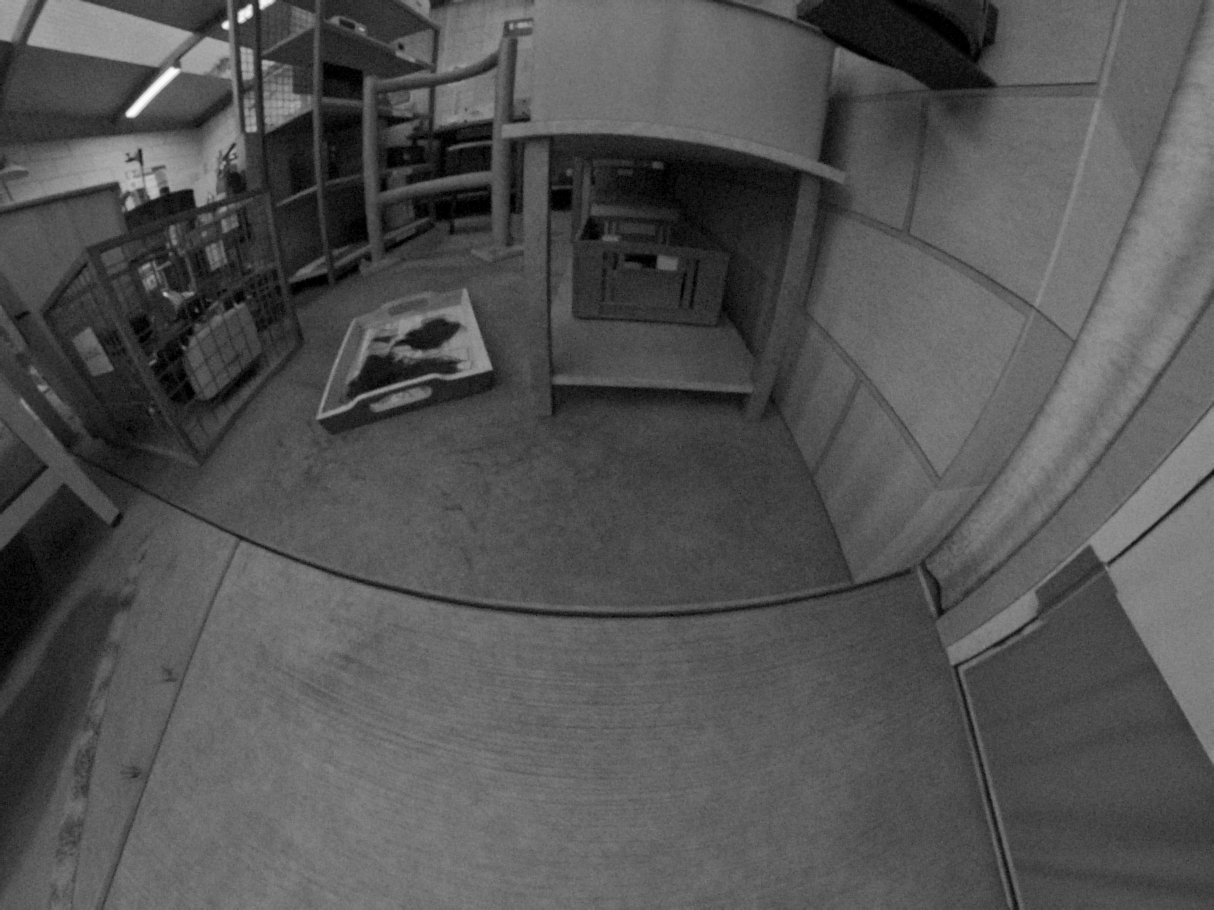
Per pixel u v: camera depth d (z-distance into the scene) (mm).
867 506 388
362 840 106
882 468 365
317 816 105
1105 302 90
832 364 484
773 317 510
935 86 130
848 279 418
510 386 682
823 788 188
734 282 897
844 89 280
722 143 325
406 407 596
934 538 342
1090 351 120
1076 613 103
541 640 341
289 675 221
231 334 537
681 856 149
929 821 107
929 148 191
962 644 255
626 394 682
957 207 187
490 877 115
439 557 403
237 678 179
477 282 1149
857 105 271
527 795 200
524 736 253
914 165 224
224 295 504
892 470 345
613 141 412
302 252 1310
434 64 1301
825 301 488
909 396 317
